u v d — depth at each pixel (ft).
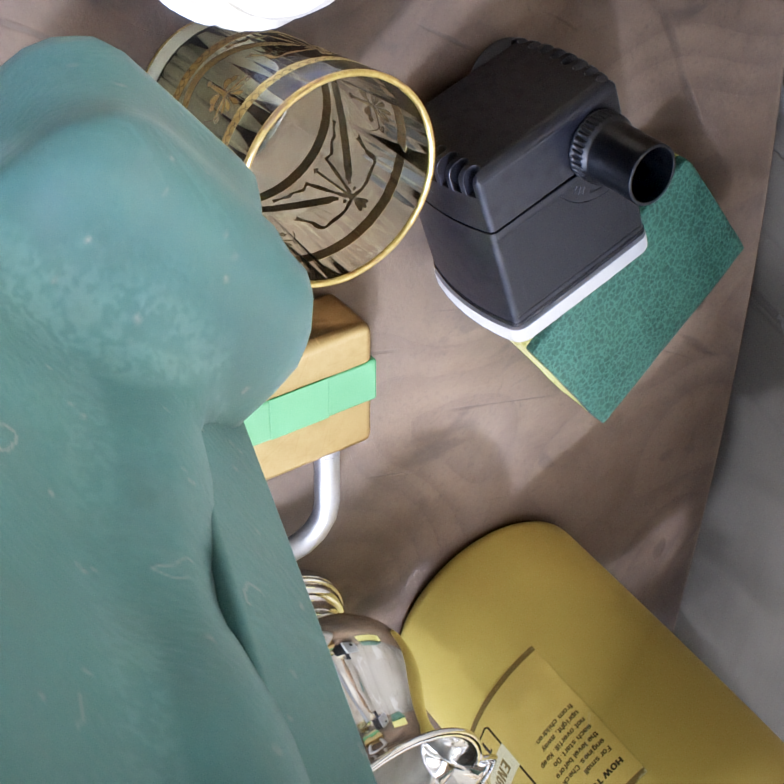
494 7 1.057
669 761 1.114
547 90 0.978
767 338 1.539
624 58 1.146
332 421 1.132
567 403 1.373
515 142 0.952
